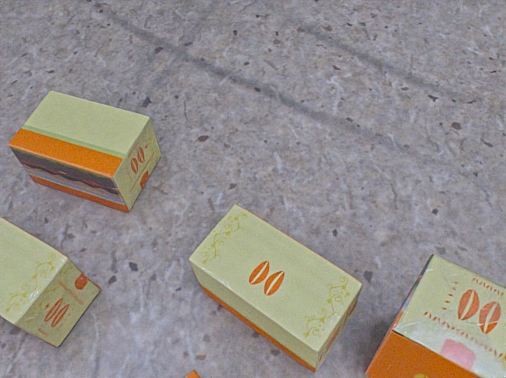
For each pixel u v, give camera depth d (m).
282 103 0.621
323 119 0.602
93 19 0.744
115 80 0.667
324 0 0.728
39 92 0.665
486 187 0.533
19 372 0.460
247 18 0.718
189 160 0.583
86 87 0.664
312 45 0.676
